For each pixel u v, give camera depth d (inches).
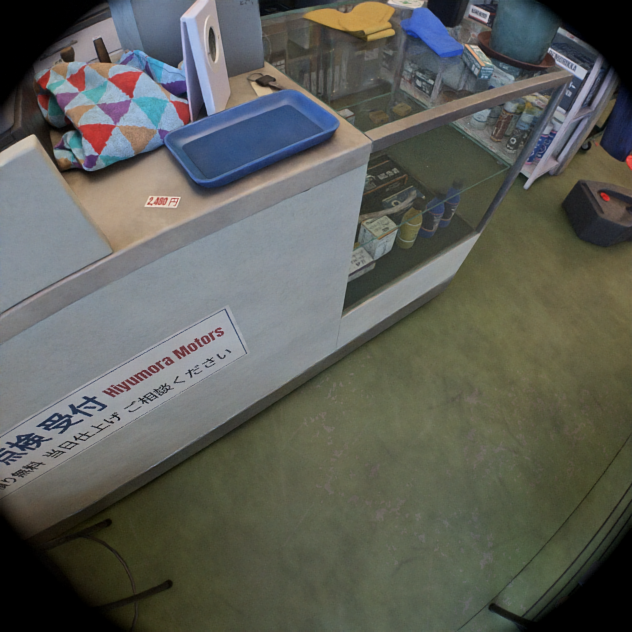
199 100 16.27
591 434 42.75
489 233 60.13
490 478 40.18
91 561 33.91
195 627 31.44
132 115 13.50
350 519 37.84
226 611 32.58
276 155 13.89
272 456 41.09
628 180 71.55
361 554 36.01
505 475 40.34
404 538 36.88
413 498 39.06
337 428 42.96
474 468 40.79
